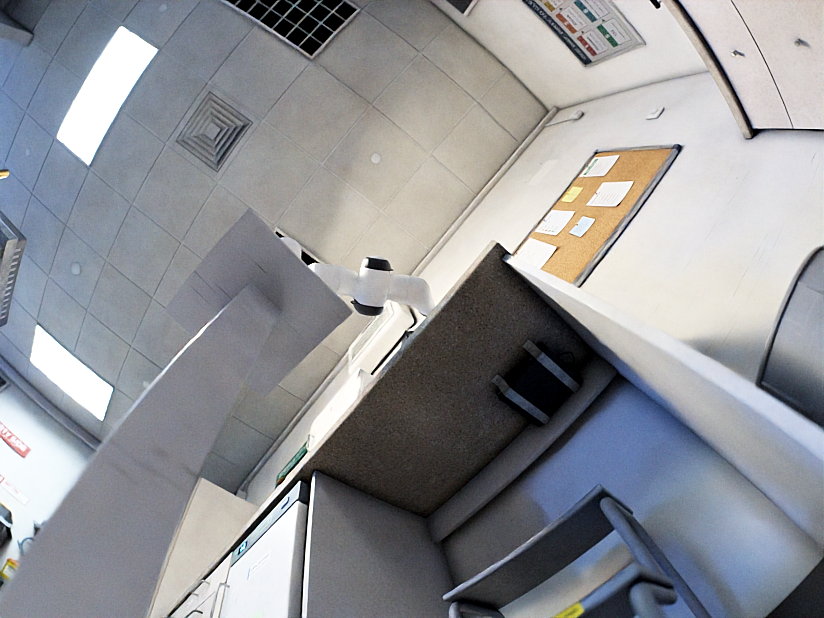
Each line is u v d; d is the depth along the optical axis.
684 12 0.631
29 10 1.430
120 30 1.872
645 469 0.652
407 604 0.684
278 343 0.827
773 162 0.691
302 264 0.776
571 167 1.825
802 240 0.542
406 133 2.659
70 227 2.365
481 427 0.951
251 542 0.892
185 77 2.185
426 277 2.705
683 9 0.627
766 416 0.202
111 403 2.977
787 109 0.589
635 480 0.656
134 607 0.156
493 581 0.553
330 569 0.653
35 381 2.723
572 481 0.793
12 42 1.500
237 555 0.917
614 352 0.643
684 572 0.437
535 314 0.860
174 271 2.699
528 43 2.066
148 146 2.313
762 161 0.732
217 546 1.937
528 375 0.862
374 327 2.390
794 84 0.504
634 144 1.412
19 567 0.102
